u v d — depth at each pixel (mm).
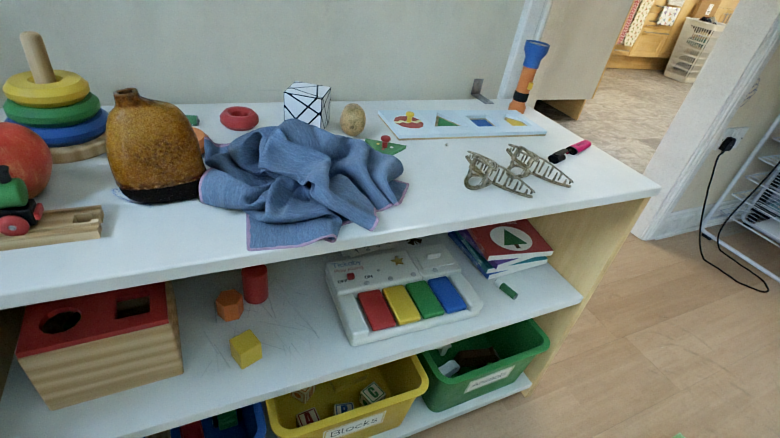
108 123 382
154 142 397
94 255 364
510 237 843
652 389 1098
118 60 601
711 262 1645
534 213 555
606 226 745
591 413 1012
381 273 719
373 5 708
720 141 1493
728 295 1485
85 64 587
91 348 467
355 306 657
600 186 630
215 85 678
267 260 409
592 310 1314
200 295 674
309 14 674
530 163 591
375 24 729
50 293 334
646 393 1085
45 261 350
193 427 755
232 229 420
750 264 1677
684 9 4349
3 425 474
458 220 498
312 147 497
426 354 822
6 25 527
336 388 876
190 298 666
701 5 4315
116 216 410
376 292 688
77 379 484
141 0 572
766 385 1167
